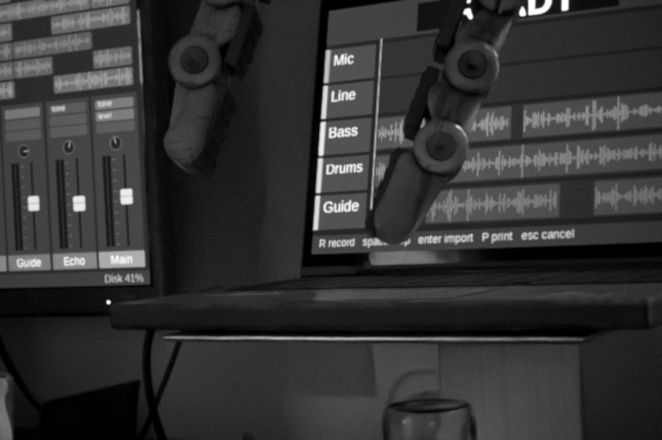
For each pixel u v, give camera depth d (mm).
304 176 1071
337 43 975
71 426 809
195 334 736
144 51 956
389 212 350
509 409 852
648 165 824
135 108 958
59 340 1183
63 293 989
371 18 964
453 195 893
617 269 814
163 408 1133
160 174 955
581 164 848
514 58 893
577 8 876
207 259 1113
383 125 936
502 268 856
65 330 1180
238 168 1099
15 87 1009
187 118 359
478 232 876
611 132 842
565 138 859
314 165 960
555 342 622
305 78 1071
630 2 857
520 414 848
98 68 974
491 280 771
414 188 352
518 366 848
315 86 977
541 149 866
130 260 960
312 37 1068
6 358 1058
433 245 892
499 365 855
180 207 1125
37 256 999
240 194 1098
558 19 882
